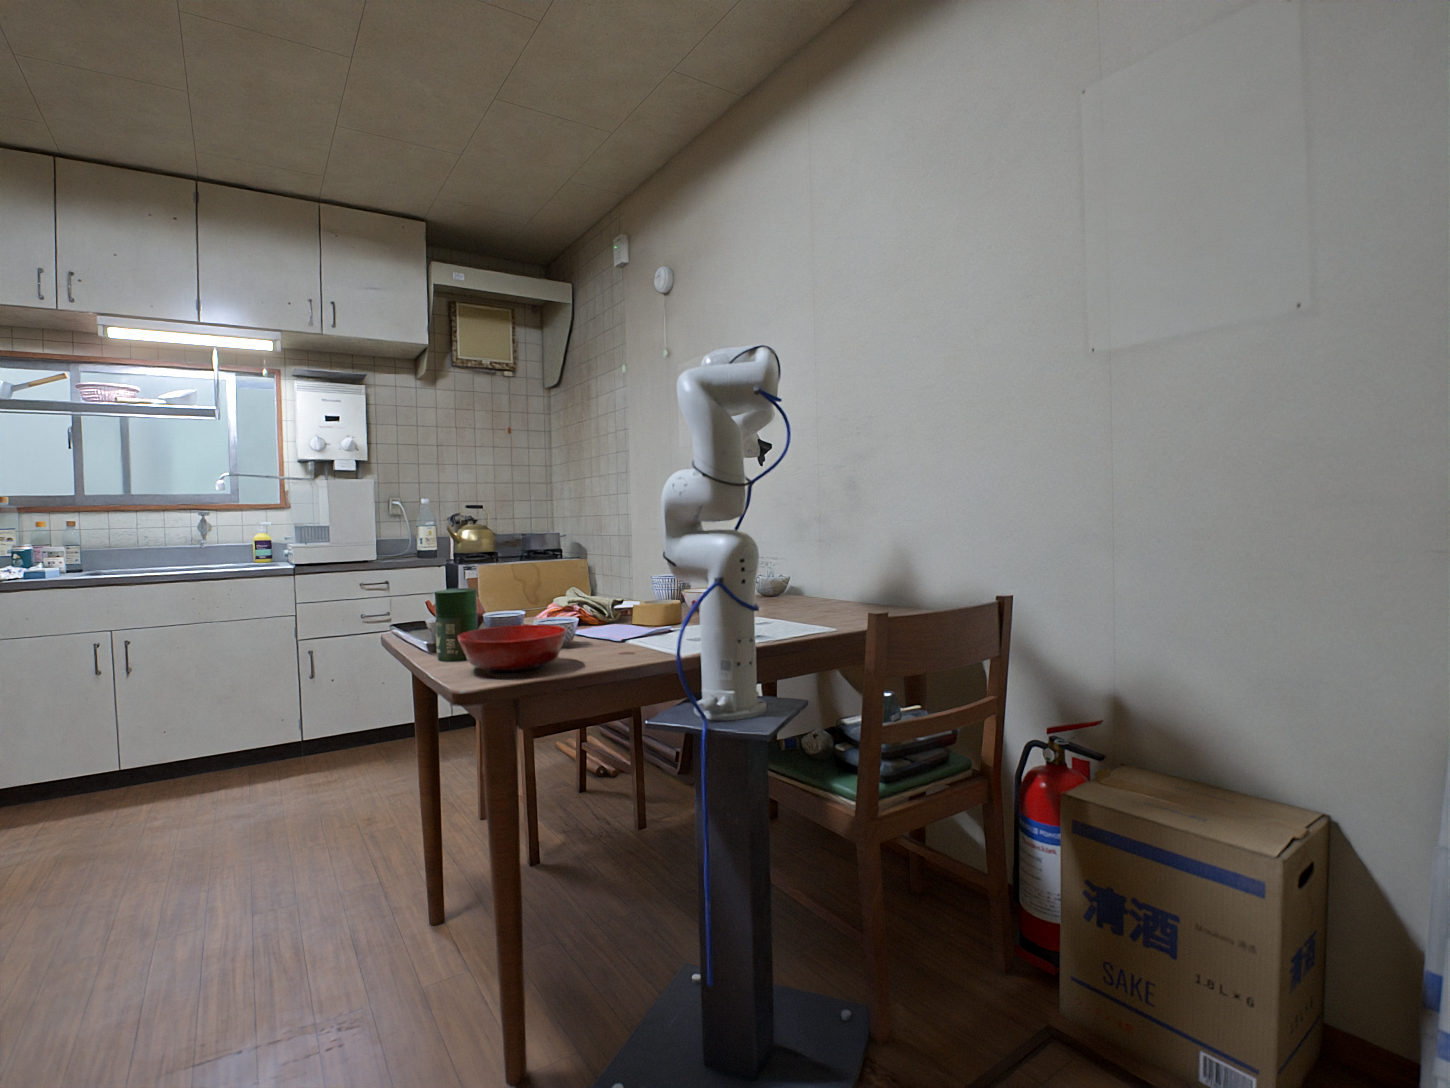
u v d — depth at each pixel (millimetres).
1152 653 1424
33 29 1960
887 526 2007
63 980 1485
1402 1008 1102
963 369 1777
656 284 2948
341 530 2993
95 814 2392
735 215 2551
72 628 2524
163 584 2679
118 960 1561
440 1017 1379
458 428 3837
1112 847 1248
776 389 1228
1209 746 1340
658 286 2936
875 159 1988
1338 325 1152
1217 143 1286
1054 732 1489
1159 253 1382
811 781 1446
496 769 1178
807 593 2303
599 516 3610
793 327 2311
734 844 1188
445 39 2125
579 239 3699
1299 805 1220
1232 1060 1094
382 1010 1400
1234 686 1302
